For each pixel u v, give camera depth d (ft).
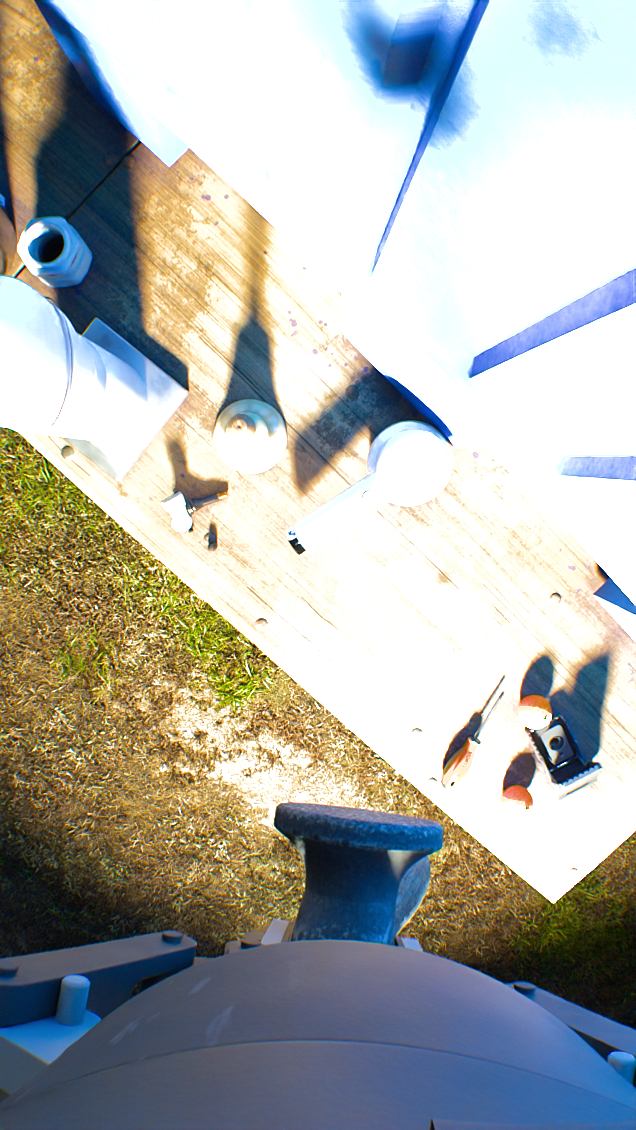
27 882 4.524
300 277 2.020
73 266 1.849
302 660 2.283
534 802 2.453
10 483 3.909
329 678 2.303
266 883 4.583
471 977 0.176
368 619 2.265
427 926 4.769
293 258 2.007
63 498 3.961
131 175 1.924
